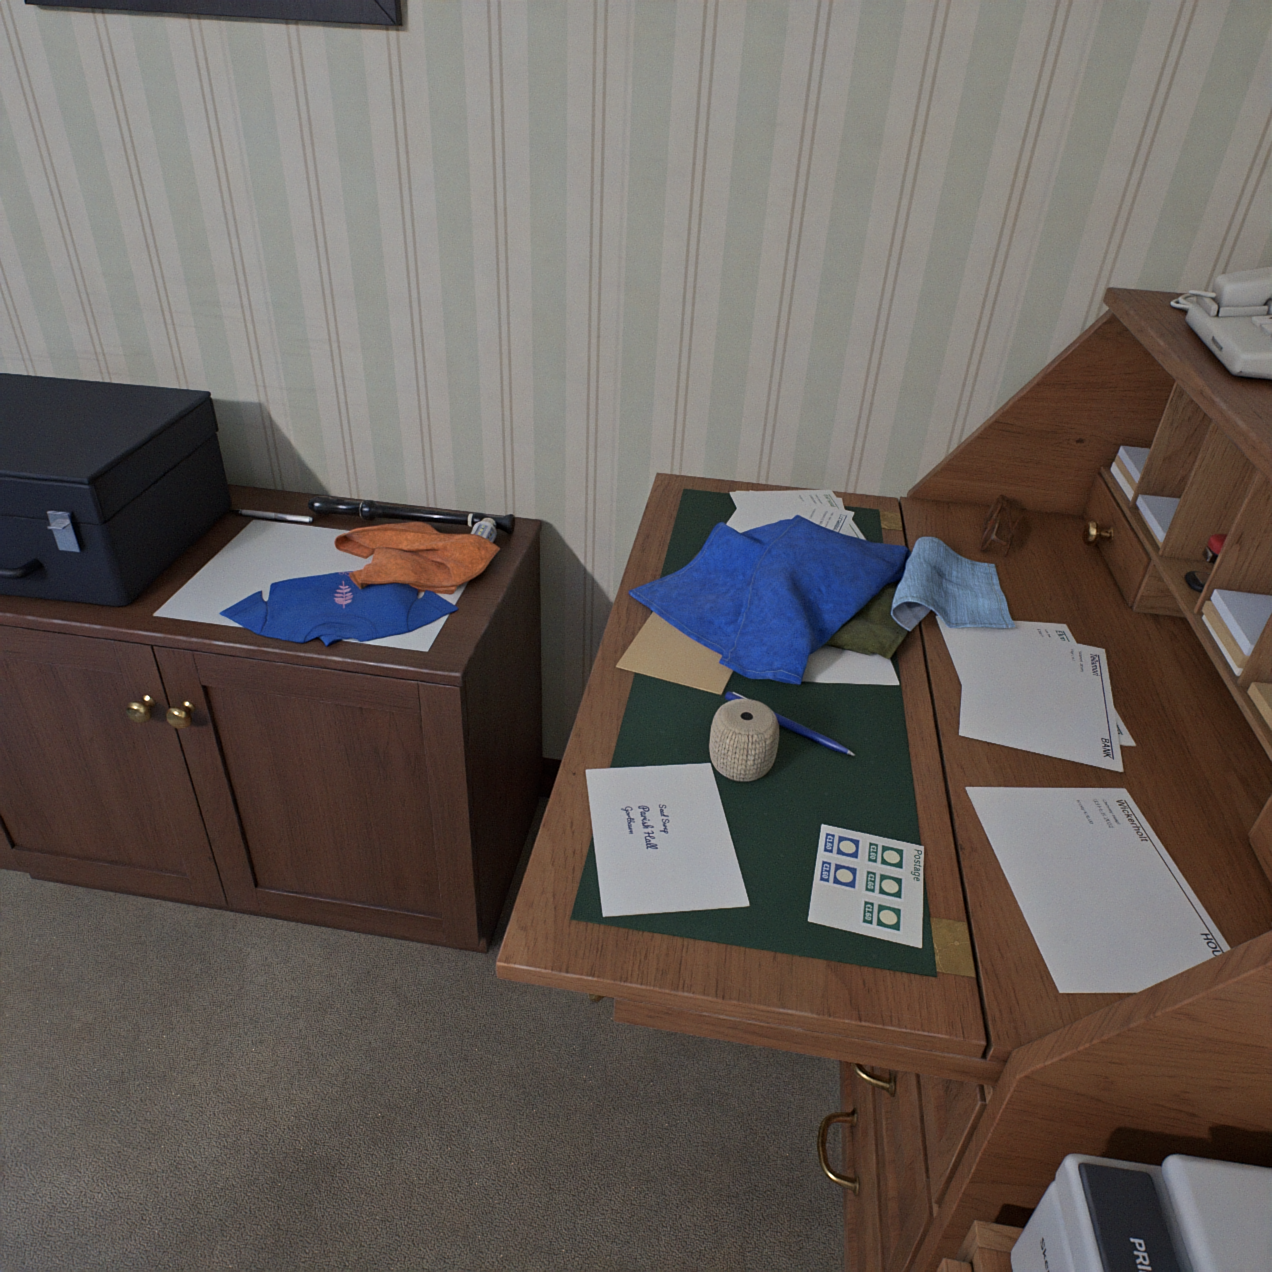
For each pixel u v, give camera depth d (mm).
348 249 1355
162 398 1379
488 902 1506
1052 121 1137
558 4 1151
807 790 848
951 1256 772
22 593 1271
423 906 1462
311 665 1210
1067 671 1012
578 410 1434
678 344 1355
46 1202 1233
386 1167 1287
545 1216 1245
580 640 1670
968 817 829
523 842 1762
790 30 1128
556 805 822
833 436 1394
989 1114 675
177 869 1509
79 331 1493
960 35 1104
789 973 691
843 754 890
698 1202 1267
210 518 1448
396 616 1264
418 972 1539
